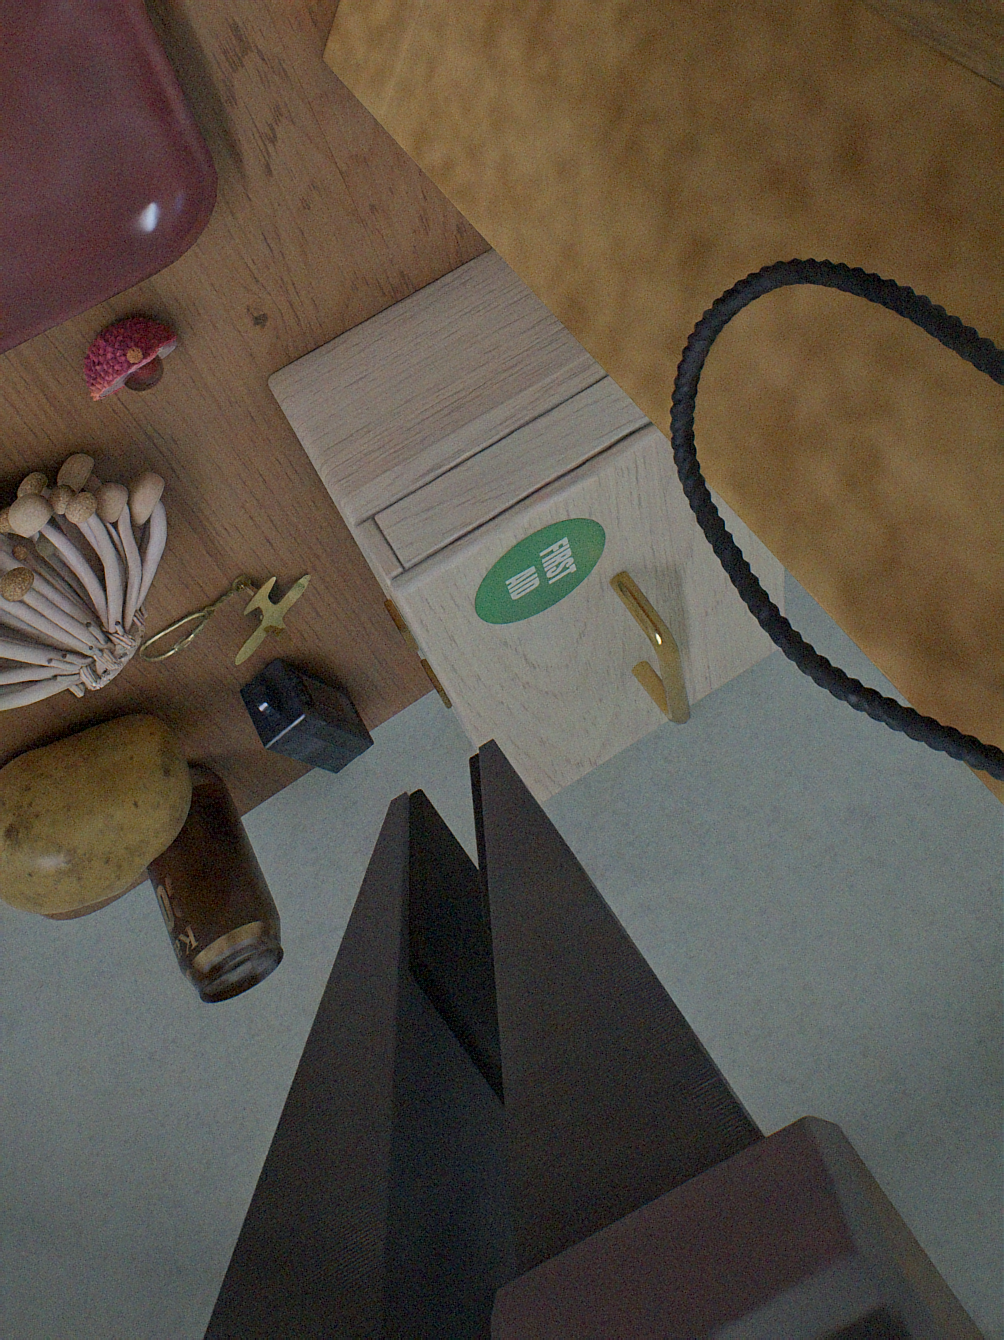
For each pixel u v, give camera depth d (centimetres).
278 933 60.3
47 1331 62.4
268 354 48.7
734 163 25.9
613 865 67.9
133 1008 70.5
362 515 43.8
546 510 42.4
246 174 42.5
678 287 27.4
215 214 43.0
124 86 37.1
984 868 63.1
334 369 48.7
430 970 12.6
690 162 27.0
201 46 38.5
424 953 12.7
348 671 67.6
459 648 45.8
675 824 68.3
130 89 37.2
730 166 26.0
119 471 48.9
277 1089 65.9
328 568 60.3
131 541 44.7
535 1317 7.7
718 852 66.9
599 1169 8.8
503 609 45.4
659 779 70.0
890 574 23.1
